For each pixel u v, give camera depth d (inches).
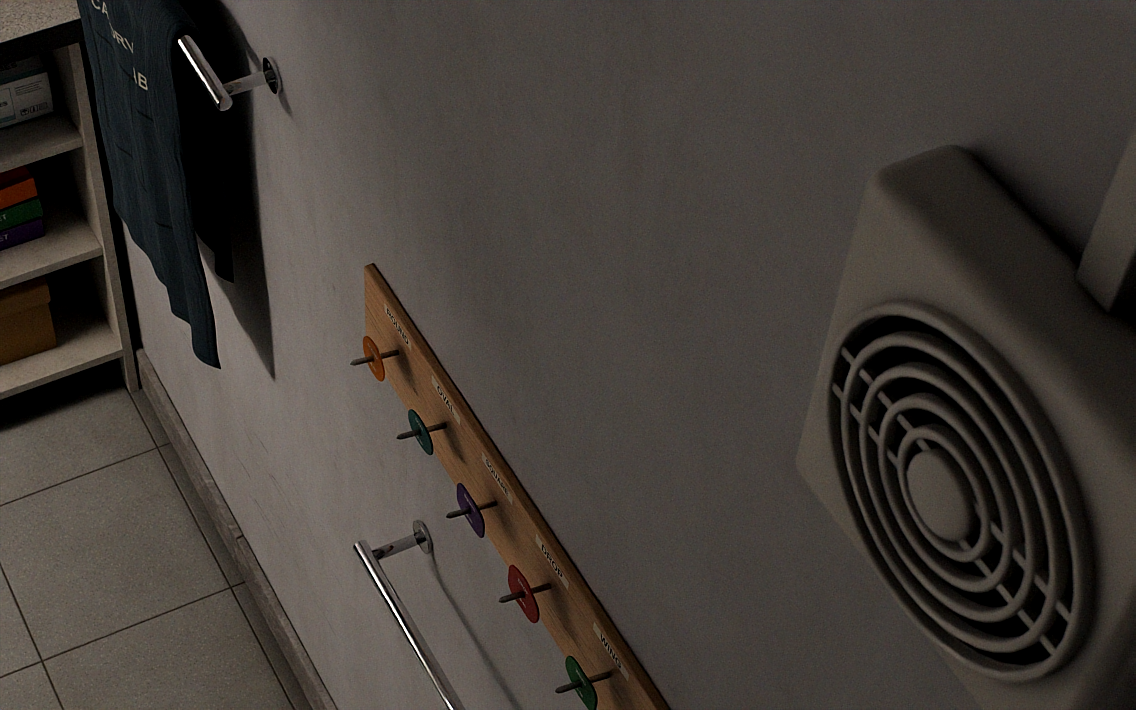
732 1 43.40
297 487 103.09
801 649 52.14
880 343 37.63
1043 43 34.05
